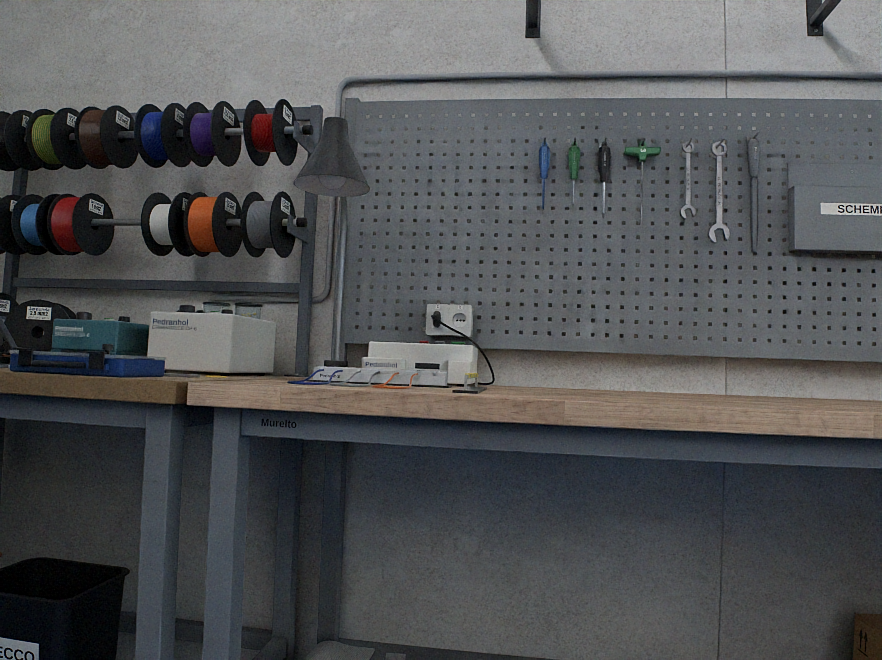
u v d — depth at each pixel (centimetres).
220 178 191.0
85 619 129.5
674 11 176.1
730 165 163.8
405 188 175.2
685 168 165.3
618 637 166.0
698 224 163.9
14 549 191.7
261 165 174.7
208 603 105.6
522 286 168.9
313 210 179.9
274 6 192.9
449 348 151.1
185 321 149.5
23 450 193.6
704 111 165.7
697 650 163.0
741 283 168.4
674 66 175.0
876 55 167.7
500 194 171.5
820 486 161.9
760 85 171.4
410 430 103.6
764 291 160.4
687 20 175.4
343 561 177.4
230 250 172.7
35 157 176.0
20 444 193.9
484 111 173.8
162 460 108.6
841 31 169.4
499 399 97.6
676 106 166.8
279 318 185.2
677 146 166.0
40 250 181.8
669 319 163.1
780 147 162.4
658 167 166.3
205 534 183.5
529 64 180.6
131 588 185.4
